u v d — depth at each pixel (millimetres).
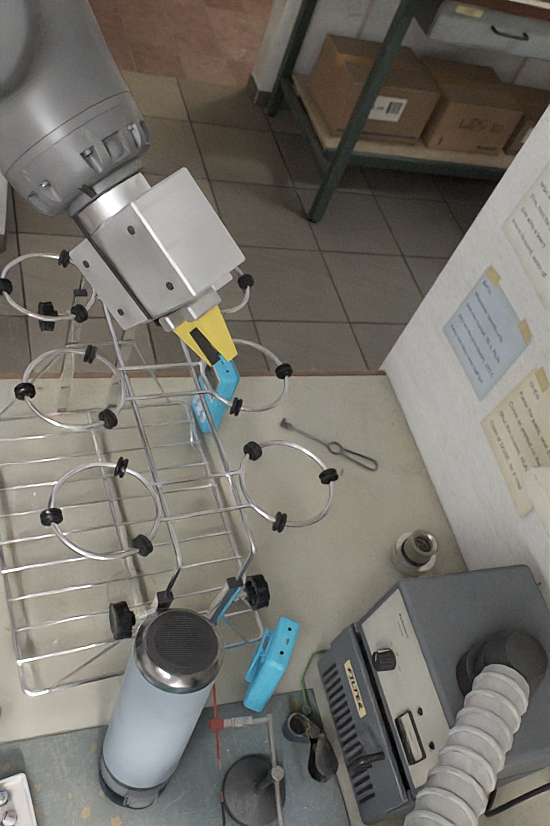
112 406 1087
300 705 945
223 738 894
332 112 2827
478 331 1112
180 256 504
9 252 2301
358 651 864
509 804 857
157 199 498
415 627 771
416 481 1215
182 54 3254
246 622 989
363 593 1067
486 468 1108
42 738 836
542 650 707
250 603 782
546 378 992
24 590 926
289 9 2889
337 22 2980
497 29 2340
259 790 843
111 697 885
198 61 3259
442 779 596
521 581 842
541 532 1010
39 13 458
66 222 2448
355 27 3016
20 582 930
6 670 867
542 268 989
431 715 745
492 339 1086
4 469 1011
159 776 773
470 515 1144
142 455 1089
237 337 2381
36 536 937
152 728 706
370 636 848
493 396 1089
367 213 2981
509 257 1051
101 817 809
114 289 581
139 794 783
